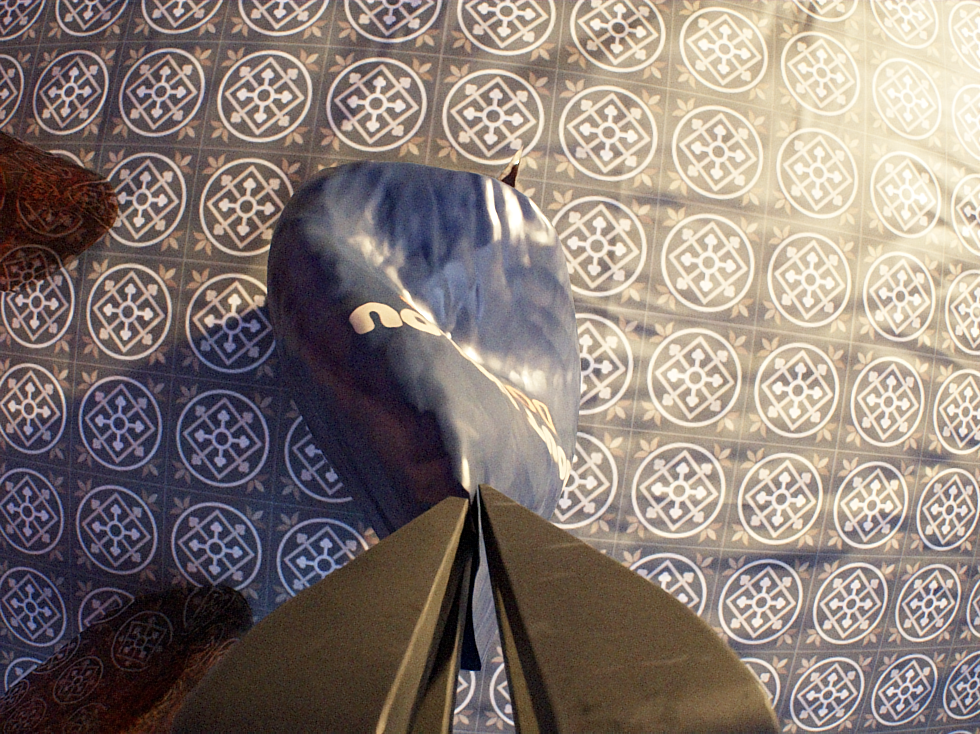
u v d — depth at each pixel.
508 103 0.311
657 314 0.319
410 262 0.224
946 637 0.335
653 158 0.315
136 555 0.317
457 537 0.095
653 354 0.320
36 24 0.300
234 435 0.316
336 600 0.070
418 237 0.225
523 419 0.187
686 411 0.322
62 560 0.316
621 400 0.321
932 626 0.334
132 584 0.318
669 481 0.323
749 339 0.321
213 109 0.307
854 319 0.322
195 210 0.309
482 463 0.130
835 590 0.330
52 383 0.311
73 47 0.302
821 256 0.320
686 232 0.317
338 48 0.307
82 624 0.318
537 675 0.056
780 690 0.332
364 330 0.159
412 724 0.059
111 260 0.309
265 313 0.313
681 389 0.321
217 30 0.304
